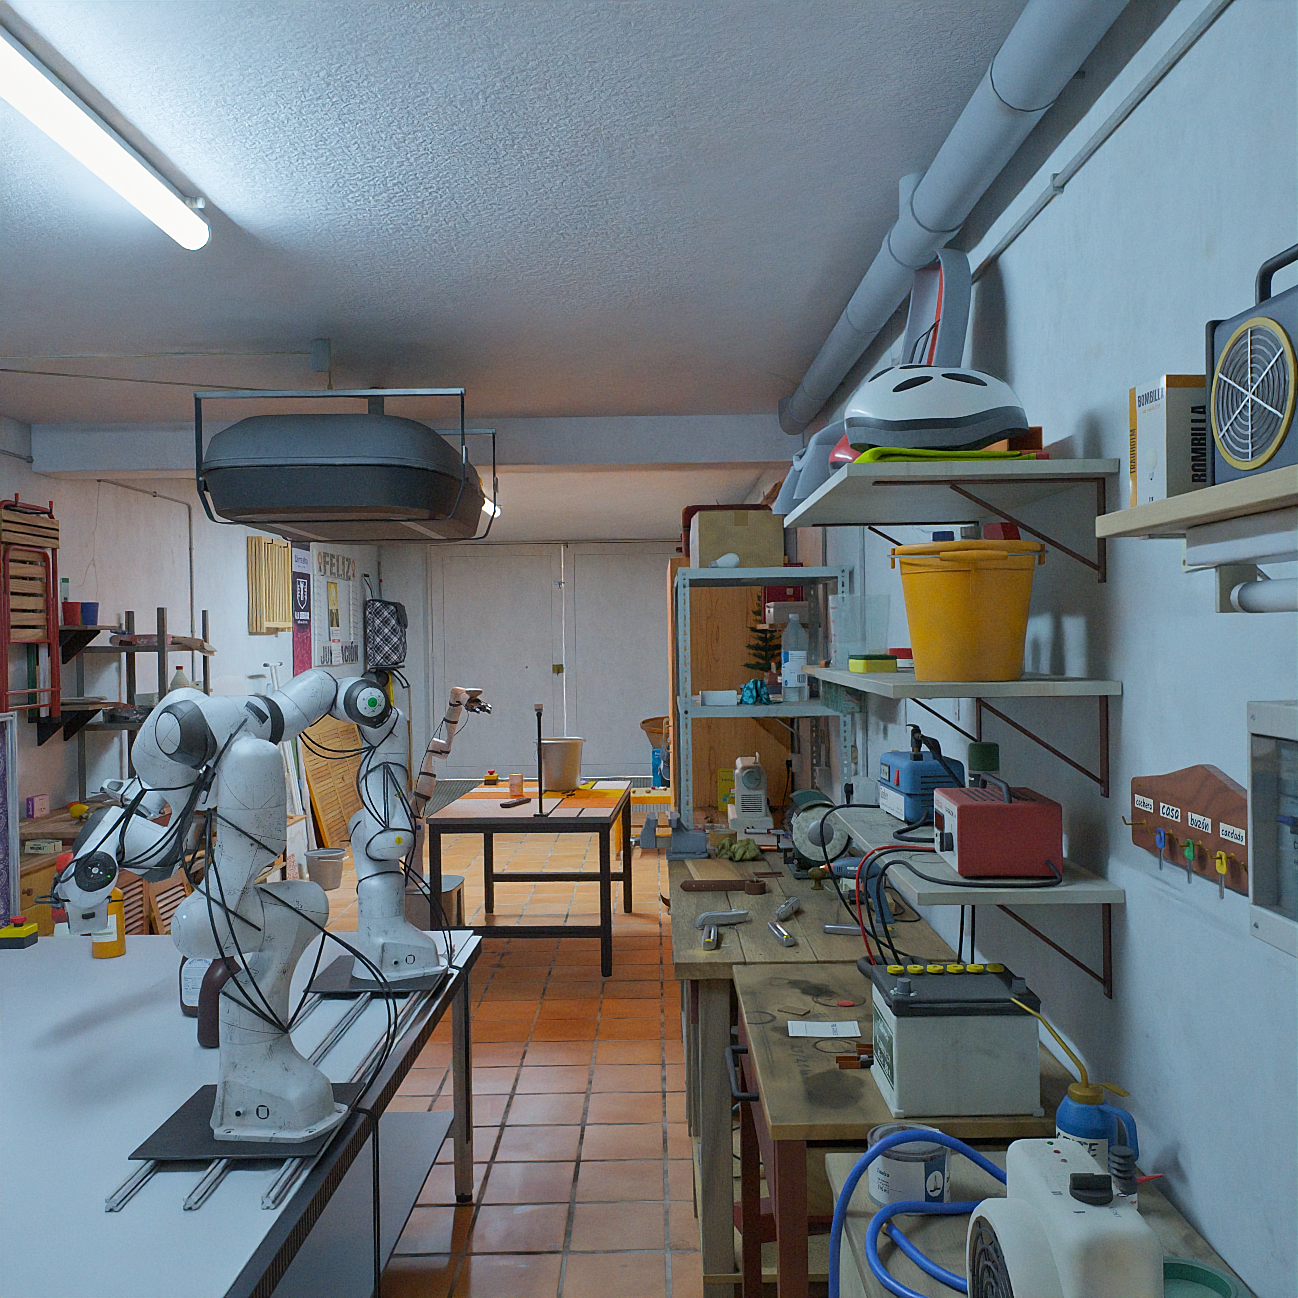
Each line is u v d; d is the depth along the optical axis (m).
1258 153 1.273
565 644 11.588
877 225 2.728
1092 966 1.788
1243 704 1.318
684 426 5.030
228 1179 1.831
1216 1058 1.399
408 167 2.355
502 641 11.599
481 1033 4.688
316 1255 2.577
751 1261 2.453
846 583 3.818
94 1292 1.525
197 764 1.958
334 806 8.901
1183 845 1.390
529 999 5.112
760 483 7.069
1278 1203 1.267
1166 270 1.498
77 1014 2.656
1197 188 1.413
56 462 5.028
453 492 3.723
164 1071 2.293
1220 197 1.357
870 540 3.539
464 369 4.120
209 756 1.944
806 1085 1.795
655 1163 3.517
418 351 3.854
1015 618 1.696
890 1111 1.695
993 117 1.816
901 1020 1.670
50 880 4.279
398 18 1.790
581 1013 4.912
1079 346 1.801
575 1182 3.407
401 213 2.609
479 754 11.609
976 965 1.795
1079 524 1.811
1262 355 0.921
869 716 3.600
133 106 2.073
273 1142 1.898
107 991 2.825
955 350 2.119
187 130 2.172
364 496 3.404
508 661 11.601
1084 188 1.774
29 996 2.798
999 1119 1.664
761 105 2.101
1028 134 1.885
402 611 10.790
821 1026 2.058
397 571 11.329
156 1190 1.800
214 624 7.083
